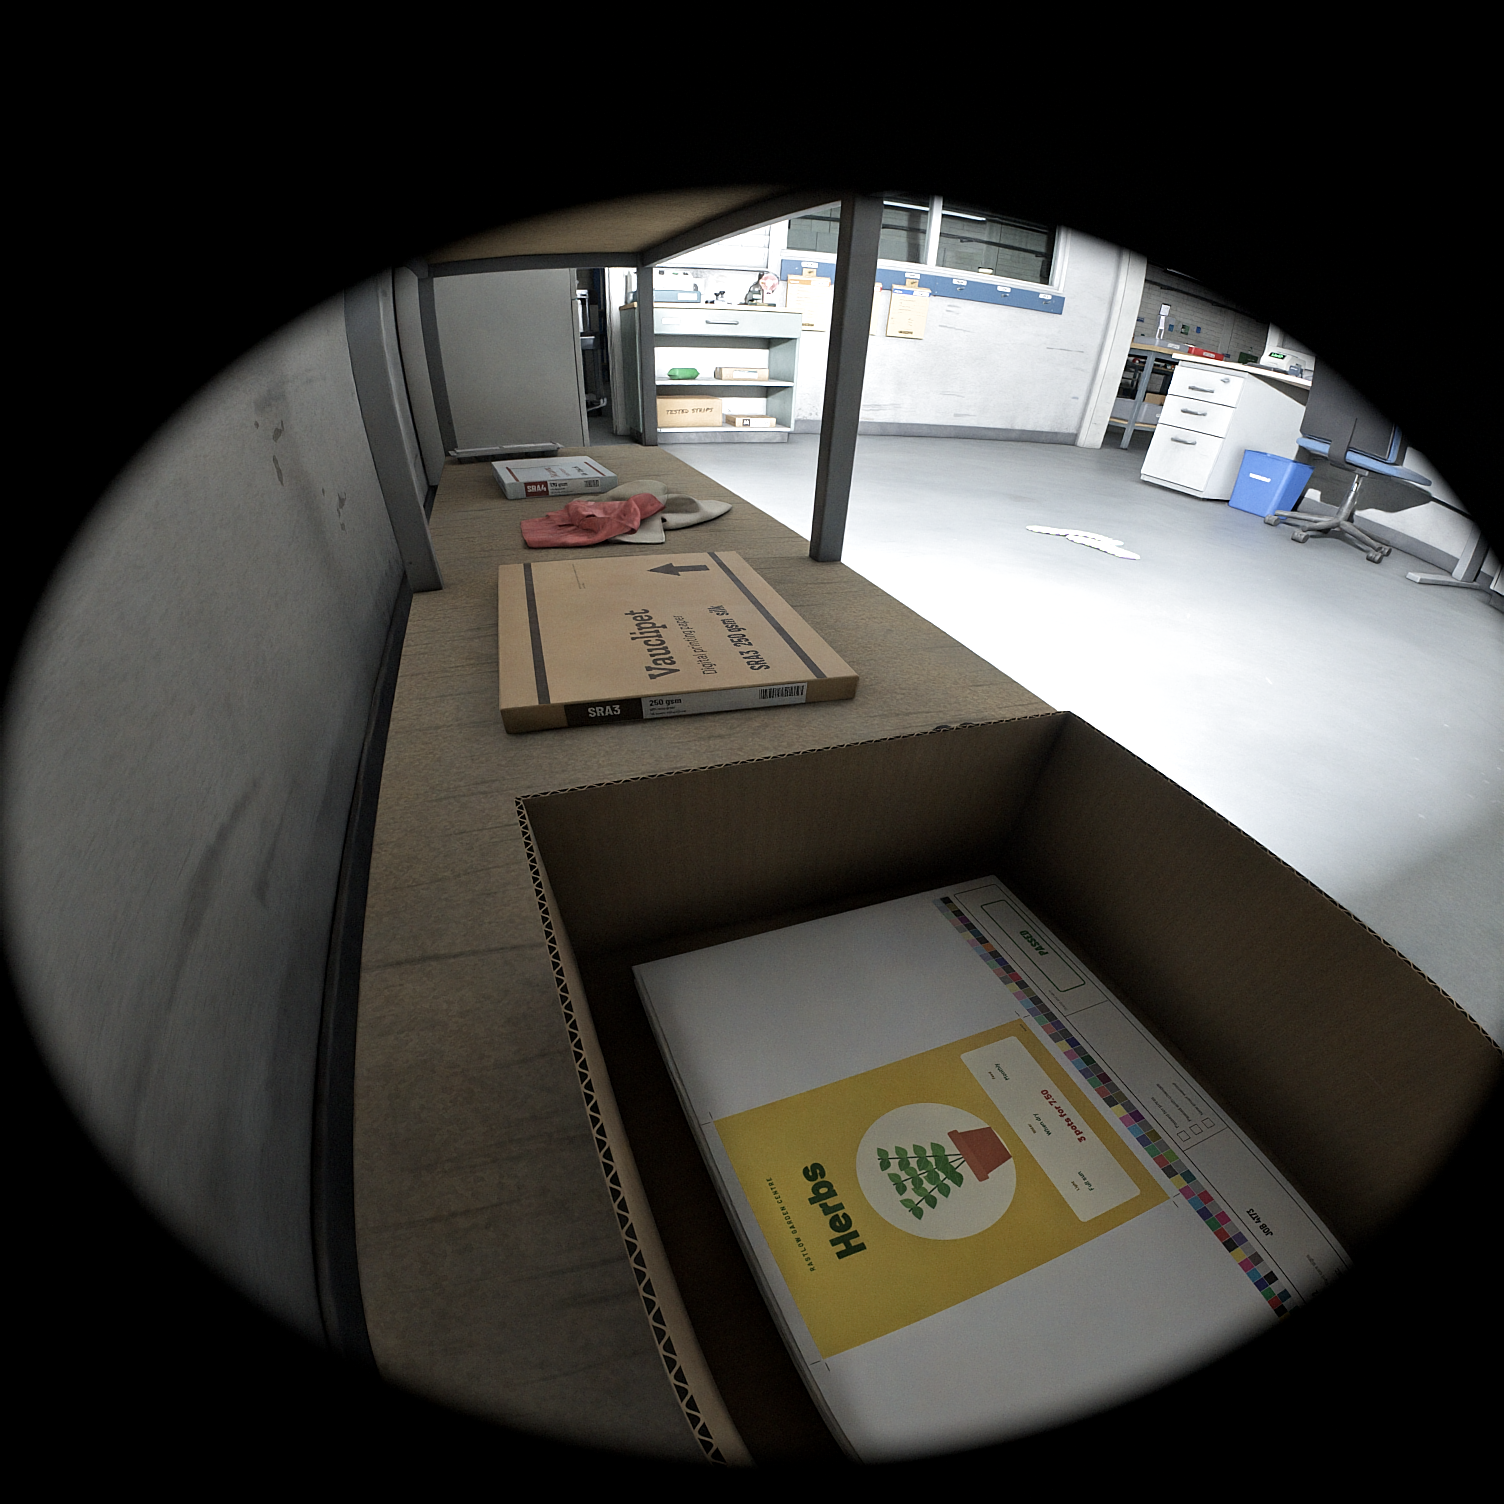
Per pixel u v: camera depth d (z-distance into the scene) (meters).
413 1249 0.253
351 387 0.978
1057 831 0.397
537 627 0.694
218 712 0.425
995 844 0.444
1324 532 2.630
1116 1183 0.260
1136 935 0.358
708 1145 0.270
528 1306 0.239
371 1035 0.336
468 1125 0.301
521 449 1.680
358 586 0.887
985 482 2.746
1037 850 0.419
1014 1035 0.319
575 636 0.678
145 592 0.344
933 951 0.360
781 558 1.011
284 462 0.624
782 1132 0.276
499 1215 0.269
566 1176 0.285
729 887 0.377
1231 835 0.288
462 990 0.363
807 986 0.338
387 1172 0.279
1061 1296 0.224
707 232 1.067
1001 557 1.789
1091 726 0.352
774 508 2.114
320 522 0.741
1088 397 4.056
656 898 0.362
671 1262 0.255
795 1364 0.216
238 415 0.491
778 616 0.743
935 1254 0.237
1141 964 0.360
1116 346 3.719
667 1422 0.206
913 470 2.873
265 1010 0.396
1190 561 1.935
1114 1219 0.248
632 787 0.295
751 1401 0.212
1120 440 4.995
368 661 0.873
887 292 3.247
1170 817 0.317
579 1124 0.306
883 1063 0.305
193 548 0.411
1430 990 0.216
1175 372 2.722
